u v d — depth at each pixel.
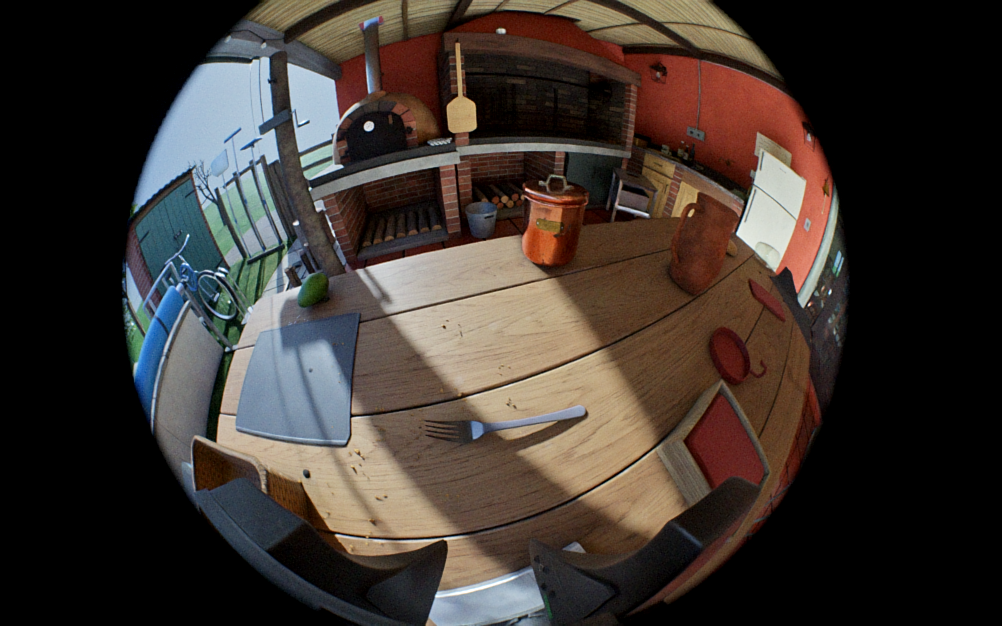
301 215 1.056
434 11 0.833
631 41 1.268
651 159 1.883
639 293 0.387
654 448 0.187
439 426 0.240
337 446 0.205
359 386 0.274
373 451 0.208
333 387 0.267
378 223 2.225
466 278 0.437
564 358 0.302
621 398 0.247
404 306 0.388
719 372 0.231
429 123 1.503
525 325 0.350
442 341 0.333
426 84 1.782
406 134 1.305
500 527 0.148
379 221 2.230
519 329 0.345
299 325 0.353
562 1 0.692
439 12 0.872
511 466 0.201
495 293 0.404
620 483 0.164
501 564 0.108
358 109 1.059
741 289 0.369
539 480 0.186
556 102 2.146
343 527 0.121
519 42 1.082
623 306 0.366
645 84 1.741
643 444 0.193
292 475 0.153
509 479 0.190
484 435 0.231
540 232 0.397
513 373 0.291
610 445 0.204
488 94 1.953
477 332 0.344
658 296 0.378
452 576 0.093
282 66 0.417
